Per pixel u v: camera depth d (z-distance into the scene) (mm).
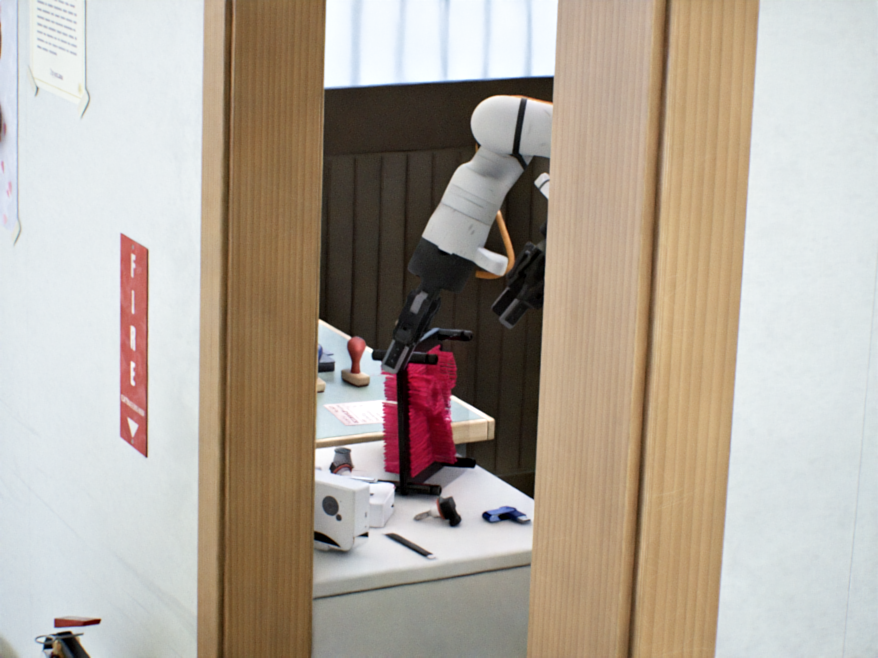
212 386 2791
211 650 2870
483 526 3278
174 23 2822
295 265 2775
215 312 2763
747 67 1406
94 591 3247
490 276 3139
